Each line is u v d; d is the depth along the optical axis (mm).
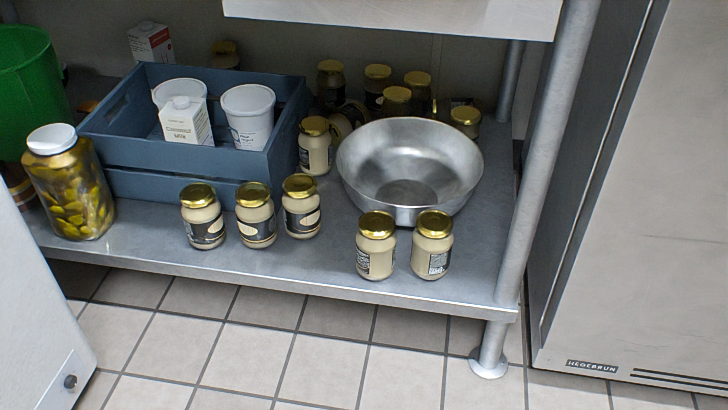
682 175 748
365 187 1245
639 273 873
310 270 1090
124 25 1566
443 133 1265
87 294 1302
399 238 1155
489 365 1144
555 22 652
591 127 867
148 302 1285
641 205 791
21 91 1163
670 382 1050
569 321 972
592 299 928
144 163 1154
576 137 957
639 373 1049
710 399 1111
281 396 1114
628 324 951
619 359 1014
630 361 1012
